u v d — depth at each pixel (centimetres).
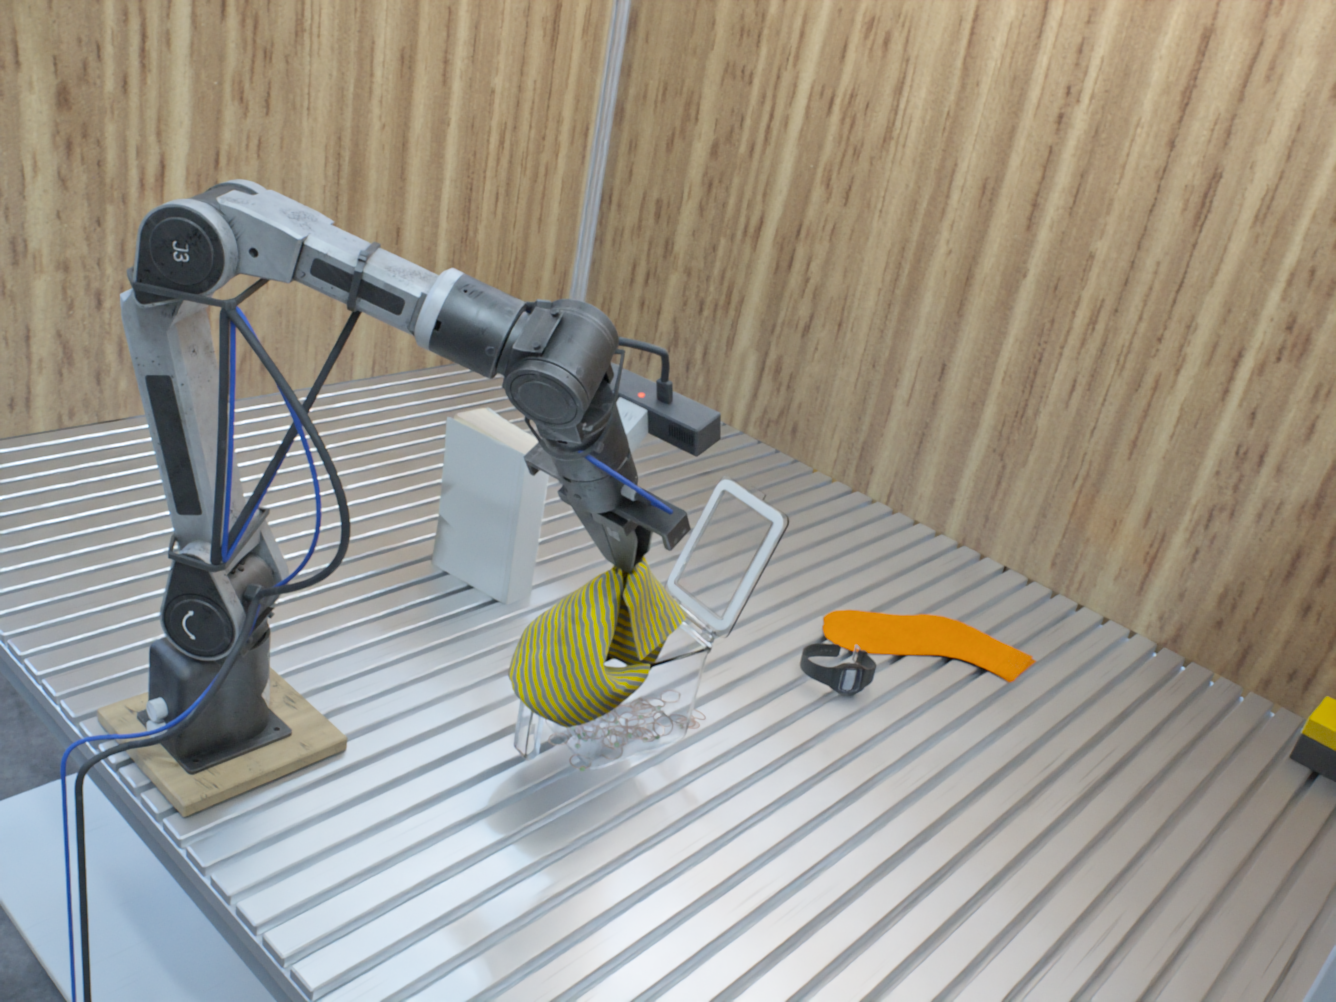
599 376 81.4
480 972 82.7
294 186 151.8
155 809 90.8
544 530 141.7
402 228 166.8
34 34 122.8
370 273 79.0
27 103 125.0
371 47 151.6
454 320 78.9
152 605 114.0
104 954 138.5
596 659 96.4
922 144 151.2
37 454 135.8
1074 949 95.3
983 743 119.8
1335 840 114.9
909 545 157.0
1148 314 136.9
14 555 117.2
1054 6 136.7
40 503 126.6
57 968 135.7
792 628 133.6
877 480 166.5
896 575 149.0
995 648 135.2
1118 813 112.6
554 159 182.3
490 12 162.6
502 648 119.4
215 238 76.9
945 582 148.6
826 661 127.1
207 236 76.9
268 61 142.4
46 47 124.1
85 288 137.6
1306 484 129.5
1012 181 144.4
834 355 166.9
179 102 136.6
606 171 188.3
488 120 170.0
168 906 146.2
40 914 141.8
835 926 92.8
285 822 92.0
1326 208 122.7
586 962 85.2
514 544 122.3
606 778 103.5
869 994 87.5
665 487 160.1
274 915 84.0
